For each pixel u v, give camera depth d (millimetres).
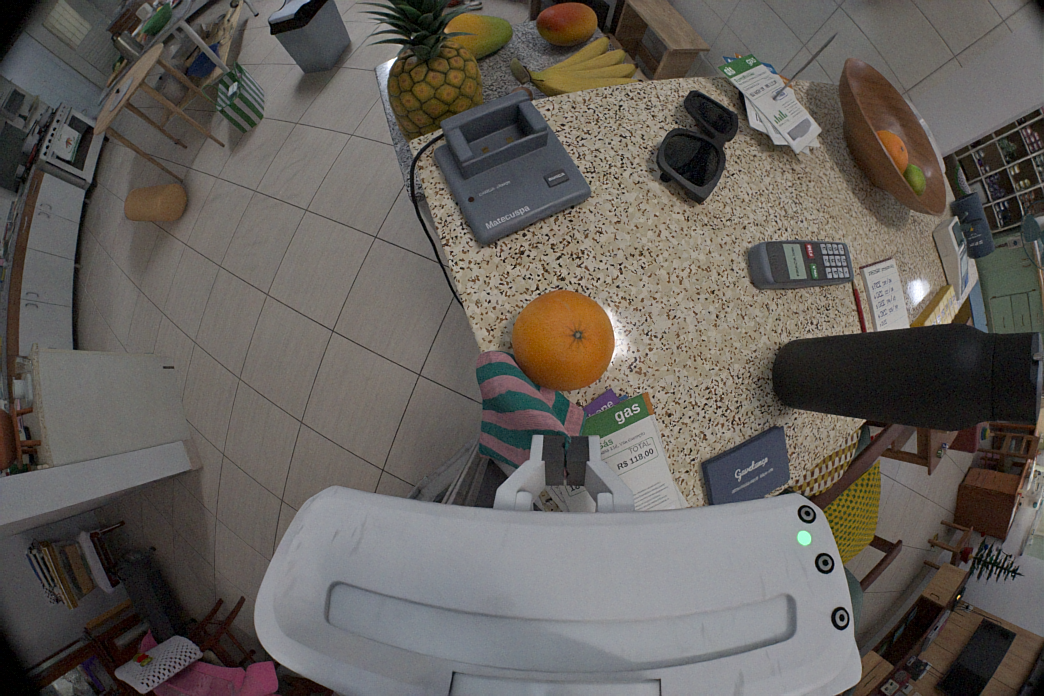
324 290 1254
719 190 303
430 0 189
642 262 295
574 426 277
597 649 67
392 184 1289
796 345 267
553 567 89
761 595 69
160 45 516
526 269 290
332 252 1263
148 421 918
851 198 316
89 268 1153
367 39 1329
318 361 1238
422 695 51
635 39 1135
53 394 385
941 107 272
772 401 294
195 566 1120
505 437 280
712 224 301
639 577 83
